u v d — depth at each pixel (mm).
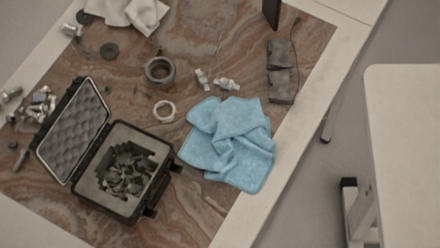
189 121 1650
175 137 1639
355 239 2242
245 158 1610
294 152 1625
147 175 1579
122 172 1578
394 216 1551
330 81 1719
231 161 1591
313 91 1705
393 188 1584
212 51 1757
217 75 1723
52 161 1438
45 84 1706
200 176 1592
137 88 1703
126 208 1486
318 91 1705
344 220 2328
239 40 1774
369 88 1710
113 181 1571
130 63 1737
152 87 1689
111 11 1765
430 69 1738
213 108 1675
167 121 1654
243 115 1656
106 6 1760
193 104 1683
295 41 1774
